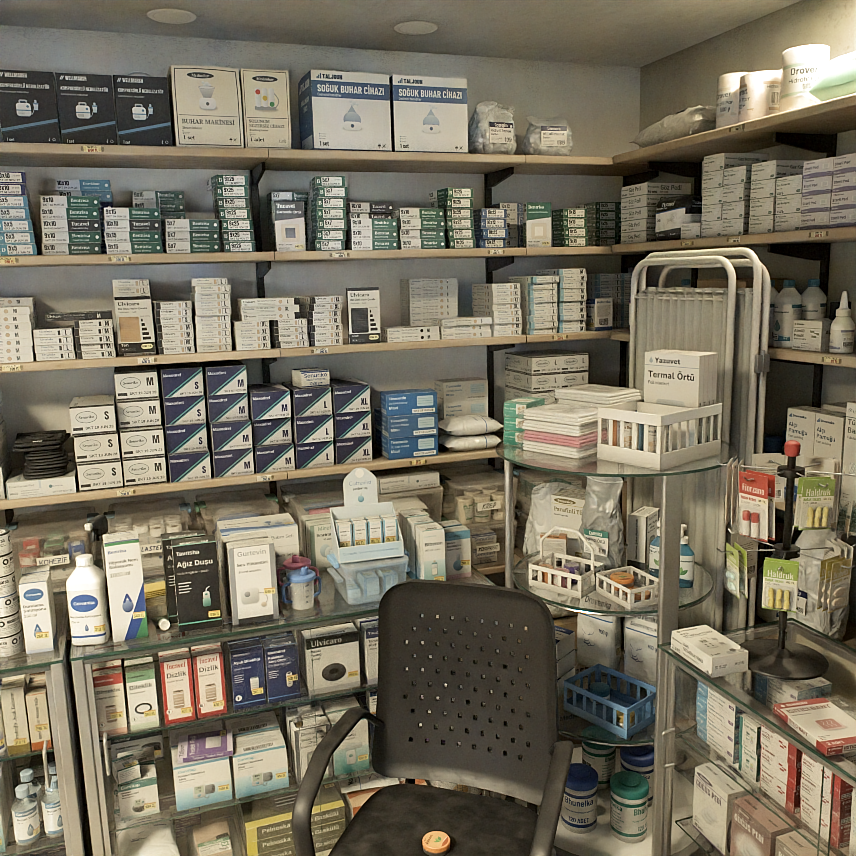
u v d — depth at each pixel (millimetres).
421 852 1925
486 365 3450
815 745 1633
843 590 1847
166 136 2599
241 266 3055
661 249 2886
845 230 2145
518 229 3262
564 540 2481
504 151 3028
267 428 2885
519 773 2140
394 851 1930
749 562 2053
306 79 2764
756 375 2373
